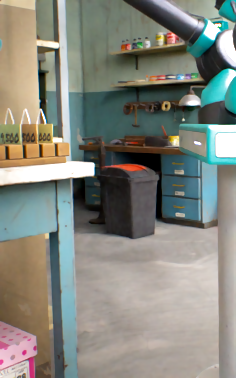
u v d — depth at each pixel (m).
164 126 4.767
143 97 4.907
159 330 2.013
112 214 3.721
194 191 3.871
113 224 3.733
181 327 2.042
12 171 0.783
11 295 1.419
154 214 3.690
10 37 1.375
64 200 0.895
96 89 5.330
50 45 1.672
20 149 0.834
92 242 3.487
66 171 0.860
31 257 1.462
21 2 1.394
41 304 1.496
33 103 1.439
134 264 2.945
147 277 2.699
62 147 0.897
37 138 0.868
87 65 5.388
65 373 0.917
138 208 3.569
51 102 5.169
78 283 2.604
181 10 1.347
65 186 0.895
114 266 2.906
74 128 5.405
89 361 1.756
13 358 0.895
